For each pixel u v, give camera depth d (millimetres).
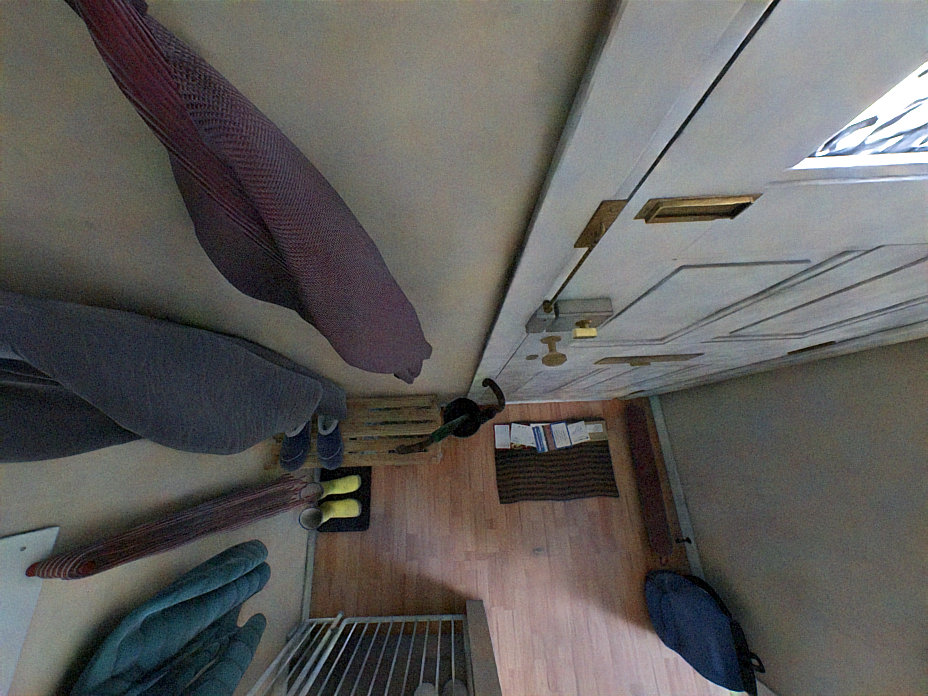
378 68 165
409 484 1628
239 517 988
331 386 947
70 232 278
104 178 224
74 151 203
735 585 1258
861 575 866
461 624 1435
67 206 248
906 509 775
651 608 1356
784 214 290
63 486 567
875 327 644
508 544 1531
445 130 199
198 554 860
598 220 262
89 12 95
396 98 179
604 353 769
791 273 424
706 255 359
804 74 175
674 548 1507
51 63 157
